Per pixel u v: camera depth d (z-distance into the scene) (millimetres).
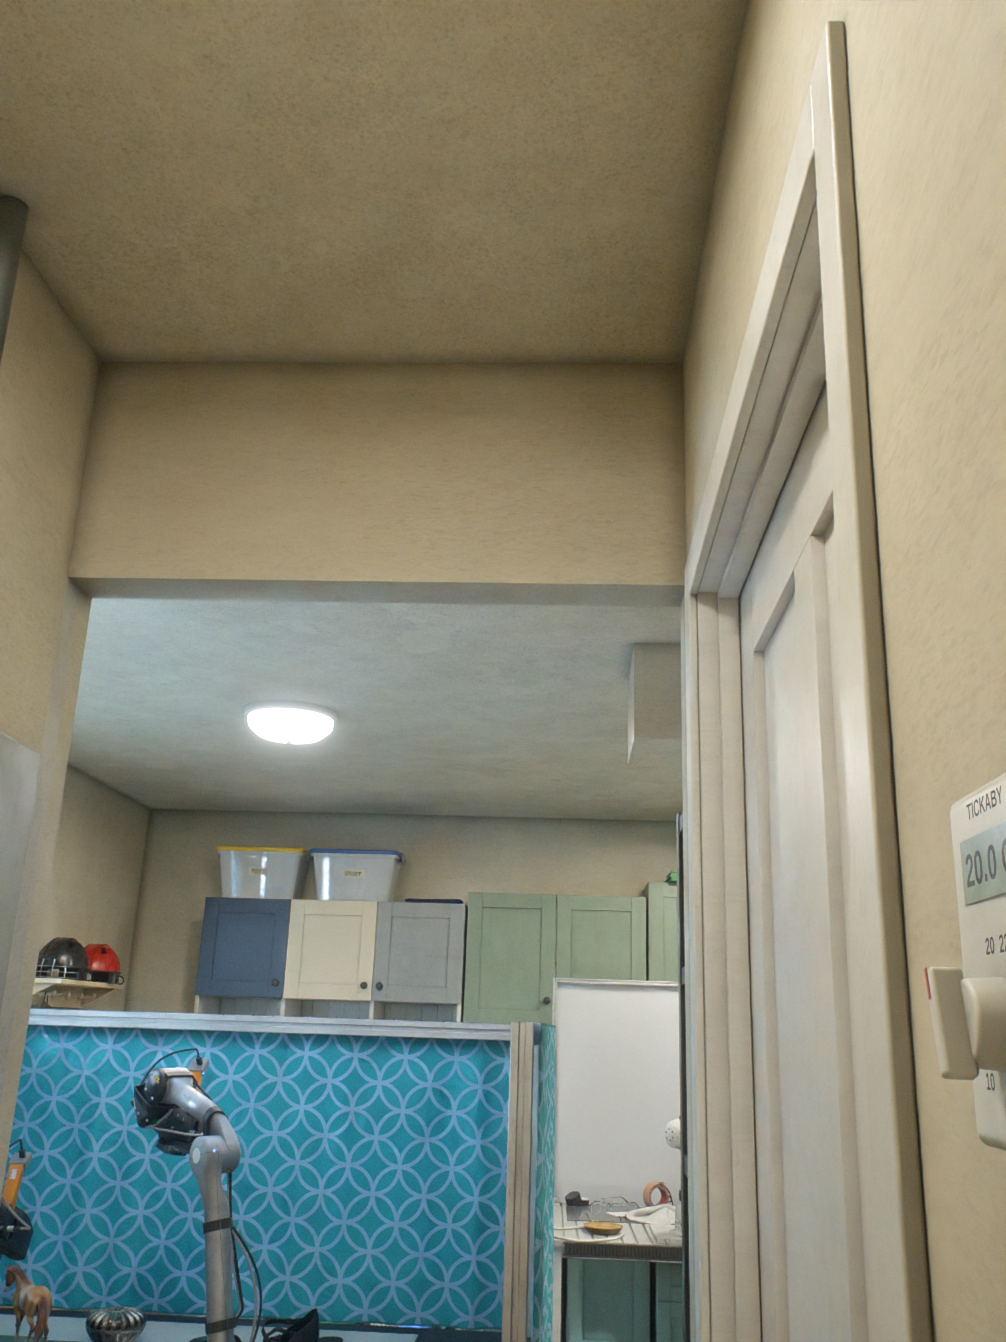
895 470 651
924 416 599
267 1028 3045
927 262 599
